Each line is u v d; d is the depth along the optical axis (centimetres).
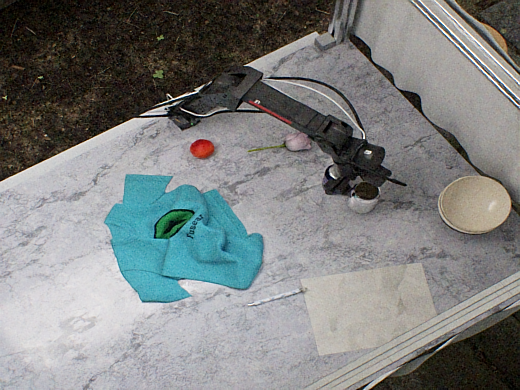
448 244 244.1
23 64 350.3
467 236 244.8
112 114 343.5
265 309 238.0
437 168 251.1
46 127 341.7
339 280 240.6
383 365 178.1
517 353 315.0
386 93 258.4
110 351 234.2
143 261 241.6
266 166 251.0
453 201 241.1
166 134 253.9
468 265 242.2
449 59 224.2
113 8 358.5
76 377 232.0
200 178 249.7
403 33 237.1
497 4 359.8
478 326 198.7
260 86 213.7
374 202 237.1
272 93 214.2
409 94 346.9
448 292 239.8
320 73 260.3
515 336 317.0
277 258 242.5
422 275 241.2
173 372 232.6
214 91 216.1
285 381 232.0
